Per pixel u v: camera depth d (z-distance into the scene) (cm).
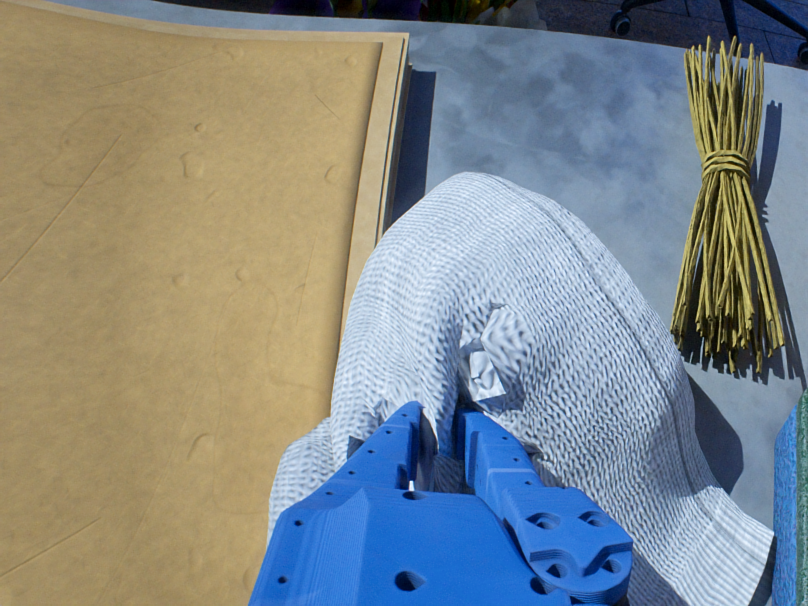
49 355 16.1
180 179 20.3
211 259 19.2
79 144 19.7
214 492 15.8
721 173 29.5
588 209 28.5
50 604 13.5
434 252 17.2
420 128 27.8
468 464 15.6
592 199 28.9
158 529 14.9
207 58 23.5
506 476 13.9
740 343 27.4
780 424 26.0
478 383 16.7
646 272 27.7
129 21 23.4
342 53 26.2
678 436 20.9
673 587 20.1
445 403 15.7
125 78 21.7
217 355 17.7
